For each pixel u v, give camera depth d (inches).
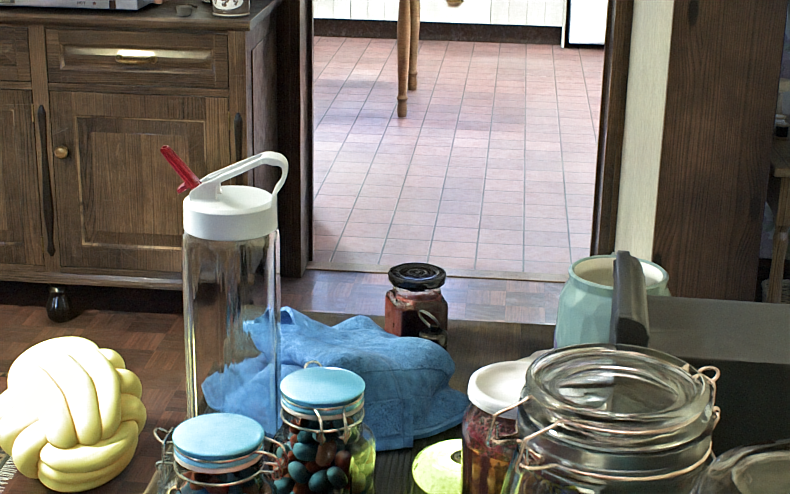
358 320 48.46
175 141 135.85
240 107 133.90
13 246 141.61
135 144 136.40
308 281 157.85
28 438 105.24
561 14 300.07
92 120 136.26
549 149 217.19
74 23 132.25
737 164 106.58
